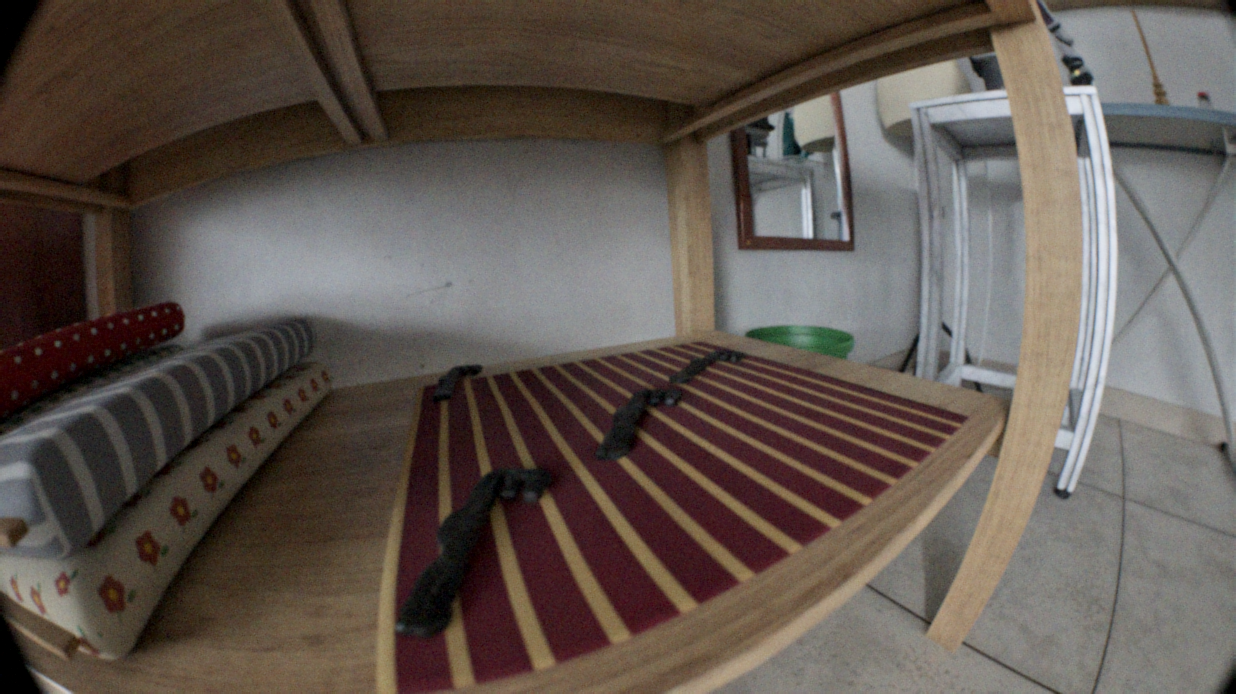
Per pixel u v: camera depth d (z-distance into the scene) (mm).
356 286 524
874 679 270
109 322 149
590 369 496
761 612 125
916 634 308
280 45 181
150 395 99
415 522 186
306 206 460
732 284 843
